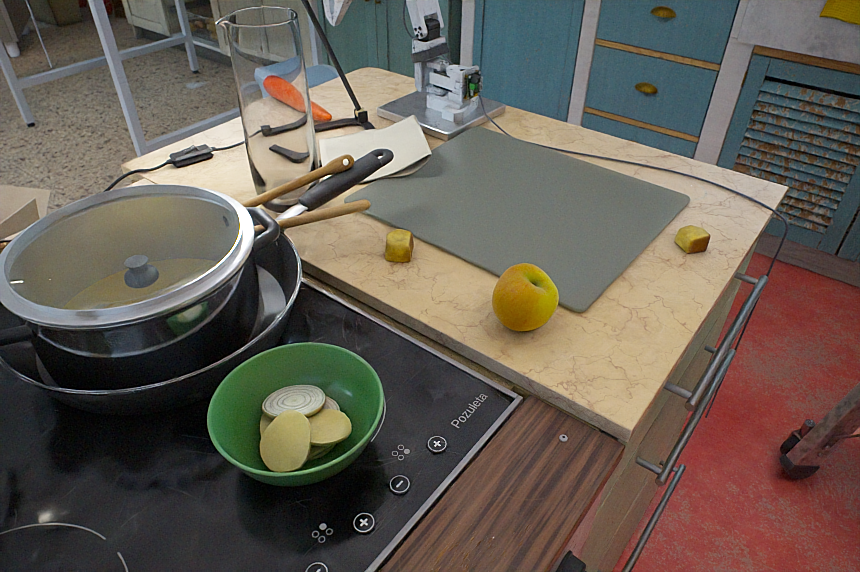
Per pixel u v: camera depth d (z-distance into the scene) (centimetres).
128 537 50.3
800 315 197.8
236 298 60.7
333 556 49.2
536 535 50.6
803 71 186.8
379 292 72.0
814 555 135.6
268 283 75.3
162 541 50.1
